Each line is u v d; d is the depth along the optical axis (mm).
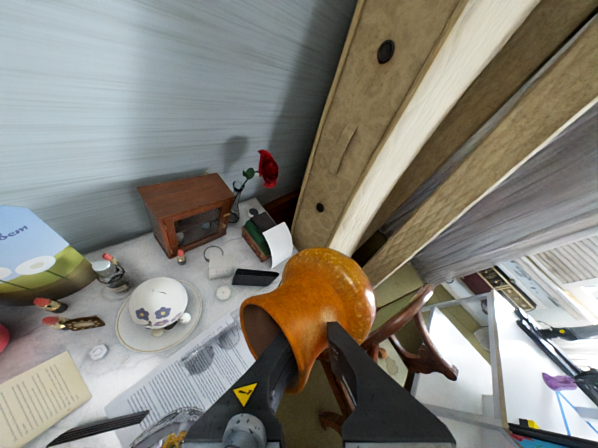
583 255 1615
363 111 364
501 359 1046
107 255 381
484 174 804
